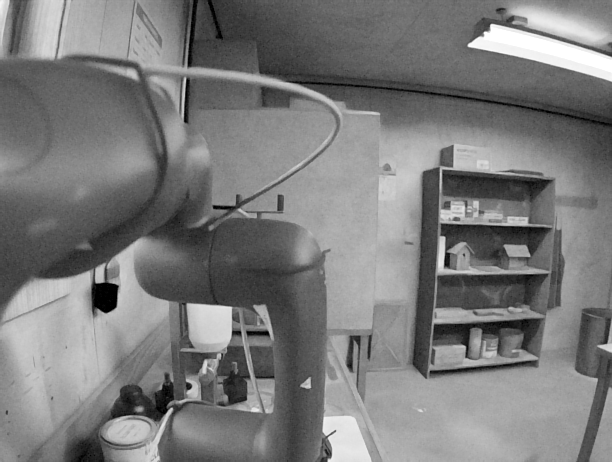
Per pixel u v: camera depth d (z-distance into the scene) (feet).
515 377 9.930
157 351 4.007
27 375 1.721
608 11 5.046
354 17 6.839
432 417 8.062
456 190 10.975
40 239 0.300
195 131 0.990
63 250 0.347
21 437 1.581
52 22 1.850
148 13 3.308
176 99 4.742
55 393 1.989
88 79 0.410
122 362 3.124
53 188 0.302
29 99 0.301
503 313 10.482
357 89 10.504
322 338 1.052
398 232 10.943
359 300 5.766
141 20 3.156
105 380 2.722
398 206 10.880
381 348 10.850
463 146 9.849
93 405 2.383
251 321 3.923
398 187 10.835
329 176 5.575
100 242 0.562
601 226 11.586
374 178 5.632
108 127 0.398
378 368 10.819
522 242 11.310
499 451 6.498
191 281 1.001
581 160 11.309
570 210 11.409
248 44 5.308
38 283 1.834
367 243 5.703
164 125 0.524
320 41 8.052
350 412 3.023
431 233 10.267
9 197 0.258
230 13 6.708
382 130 10.661
